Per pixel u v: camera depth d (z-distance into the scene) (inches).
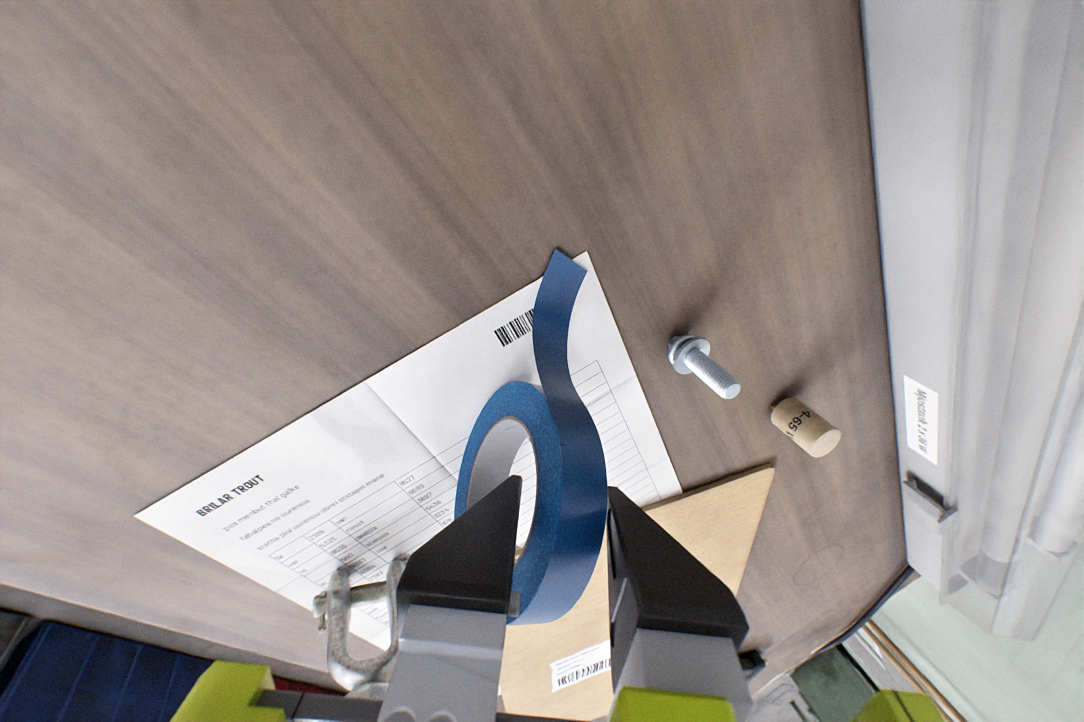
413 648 3.90
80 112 4.72
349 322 6.76
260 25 4.85
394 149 5.83
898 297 10.08
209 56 4.83
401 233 6.38
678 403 10.14
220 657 59.08
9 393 5.77
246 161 5.39
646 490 11.33
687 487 11.92
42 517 6.69
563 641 13.45
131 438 6.55
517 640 12.55
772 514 14.25
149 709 50.07
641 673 3.91
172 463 6.94
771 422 11.71
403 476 8.53
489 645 3.89
